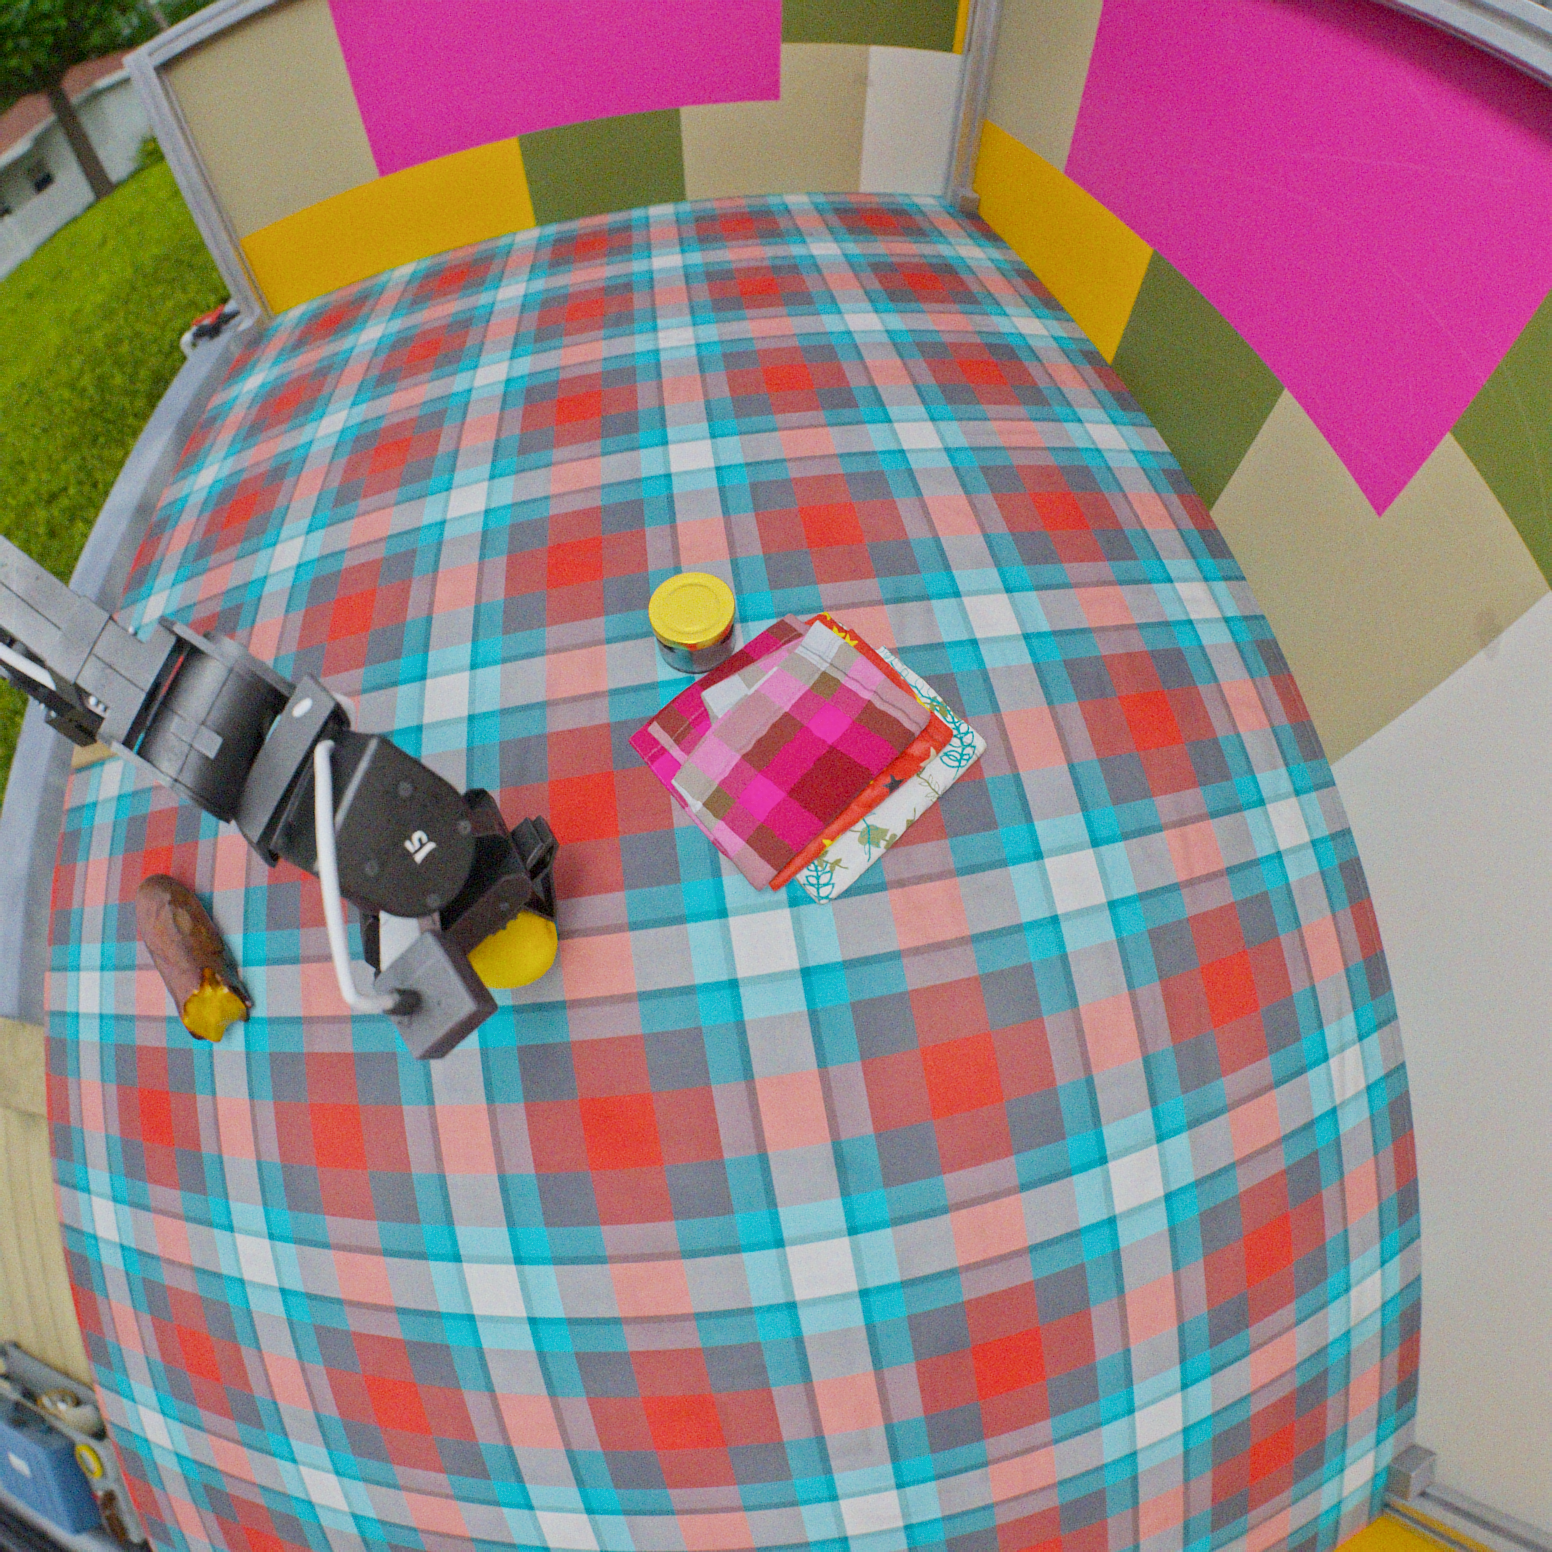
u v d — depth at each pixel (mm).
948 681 518
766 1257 366
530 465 607
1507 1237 233
